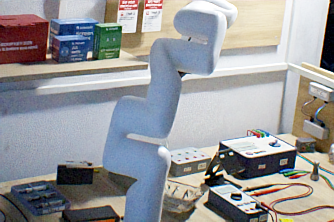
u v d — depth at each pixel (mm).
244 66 2937
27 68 2086
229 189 2397
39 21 2142
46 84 2463
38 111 2468
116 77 2612
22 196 2259
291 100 3127
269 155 2637
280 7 2959
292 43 3031
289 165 2706
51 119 2502
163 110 1971
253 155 2617
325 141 2920
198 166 2600
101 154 2647
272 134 3108
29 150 2481
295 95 3134
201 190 2475
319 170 2738
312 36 3114
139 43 2620
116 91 2624
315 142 2899
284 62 3051
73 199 2322
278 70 3046
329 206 2452
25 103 2435
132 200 1967
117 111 1992
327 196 2529
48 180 2433
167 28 2673
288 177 2632
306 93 2993
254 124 3037
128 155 1954
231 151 2530
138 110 1979
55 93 2471
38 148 2499
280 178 2633
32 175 2508
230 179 2583
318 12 3103
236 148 2663
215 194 2360
